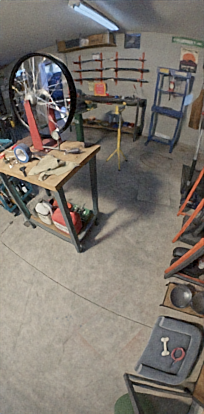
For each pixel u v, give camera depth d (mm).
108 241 1437
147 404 415
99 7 722
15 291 1089
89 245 1411
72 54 2155
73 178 2083
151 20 932
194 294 986
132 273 1225
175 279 1164
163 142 2688
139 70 1897
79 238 1255
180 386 550
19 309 989
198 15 579
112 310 1026
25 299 1053
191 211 1670
